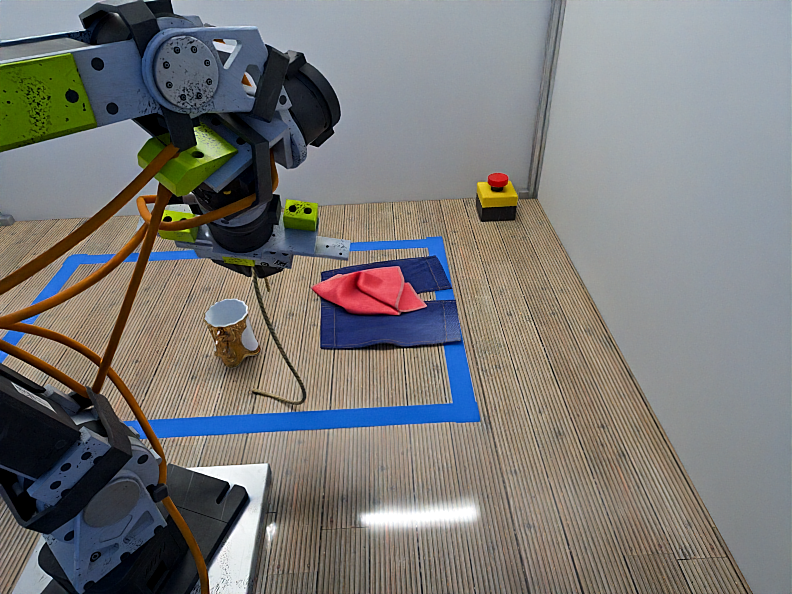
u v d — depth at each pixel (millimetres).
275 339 590
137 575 441
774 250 433
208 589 445
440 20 900
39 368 390
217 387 709
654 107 611
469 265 916
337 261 940
